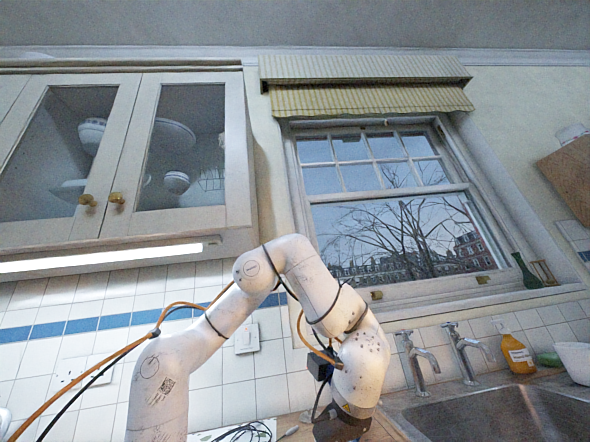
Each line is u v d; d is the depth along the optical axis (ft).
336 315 1.075
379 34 4.597
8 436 1.900
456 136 4.564
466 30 4.743
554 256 3.225
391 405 1.969
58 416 0.798
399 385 2.275
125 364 2.188
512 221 3.716
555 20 4.781
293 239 1.258
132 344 1.013
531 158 3.968
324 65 4.263
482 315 2.675
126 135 2.202
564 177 3.503
